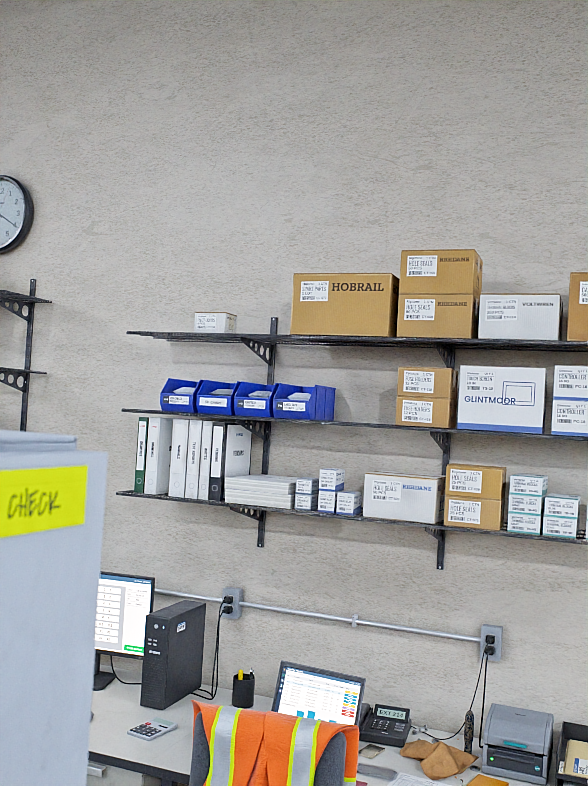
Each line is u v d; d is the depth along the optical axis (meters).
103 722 2.881
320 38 3.299
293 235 3.300
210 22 3.484
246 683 3.098
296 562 3.227
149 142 3.564
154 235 3.532
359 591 3.130
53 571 0.539
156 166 3.546
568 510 2.585
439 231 3.087
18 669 0.511
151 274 3.528
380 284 2.829
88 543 0.574
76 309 3.659
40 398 3.705
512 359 2.968
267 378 3.296
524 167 2.986
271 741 2.193
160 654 3.025
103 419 3.580
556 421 2.599
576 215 2.912
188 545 3.401
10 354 3.778
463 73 3.083
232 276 3.389
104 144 3.648
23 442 0.551
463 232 3.054
